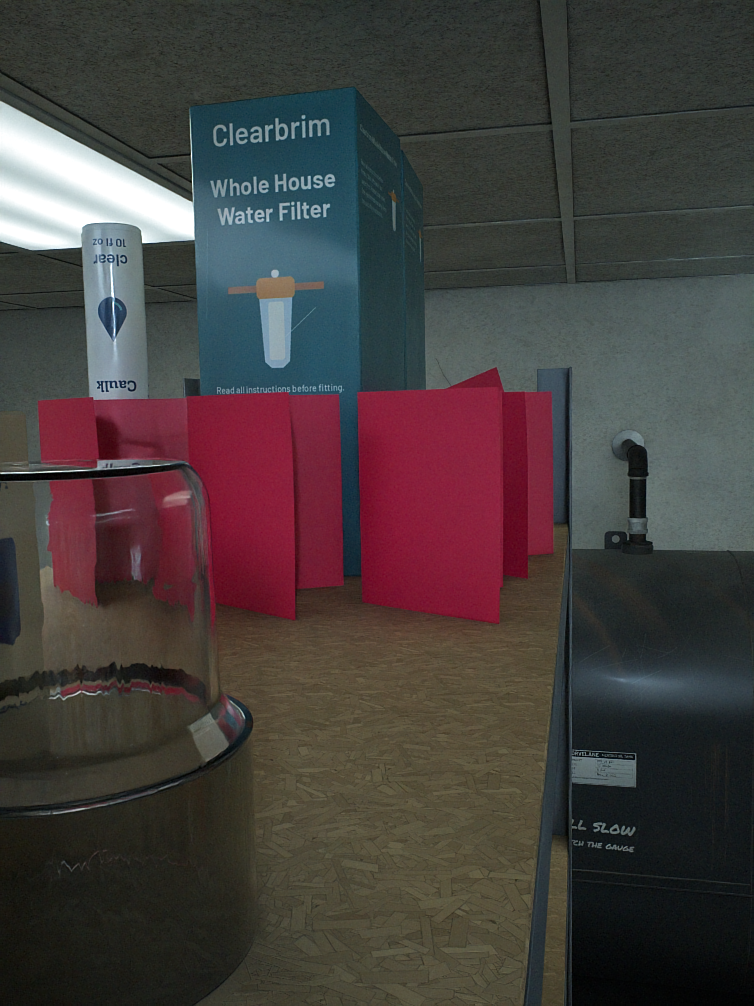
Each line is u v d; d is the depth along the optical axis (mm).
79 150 1266
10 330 3161
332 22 876
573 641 2080
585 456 2784
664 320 2694
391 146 753
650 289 2694
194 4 831
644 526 2289
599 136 1262
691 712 1993
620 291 2713
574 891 2088
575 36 920
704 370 2684
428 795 296
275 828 275
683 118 1181
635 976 2170
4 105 1078
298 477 639
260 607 571
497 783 305
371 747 339
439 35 911
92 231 752
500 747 337
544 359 2781
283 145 672
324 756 331
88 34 892
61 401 612
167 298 2919
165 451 673
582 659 2061
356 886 240
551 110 1139
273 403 546
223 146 685
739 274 2617
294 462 637
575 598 2142
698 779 2002
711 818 2004
